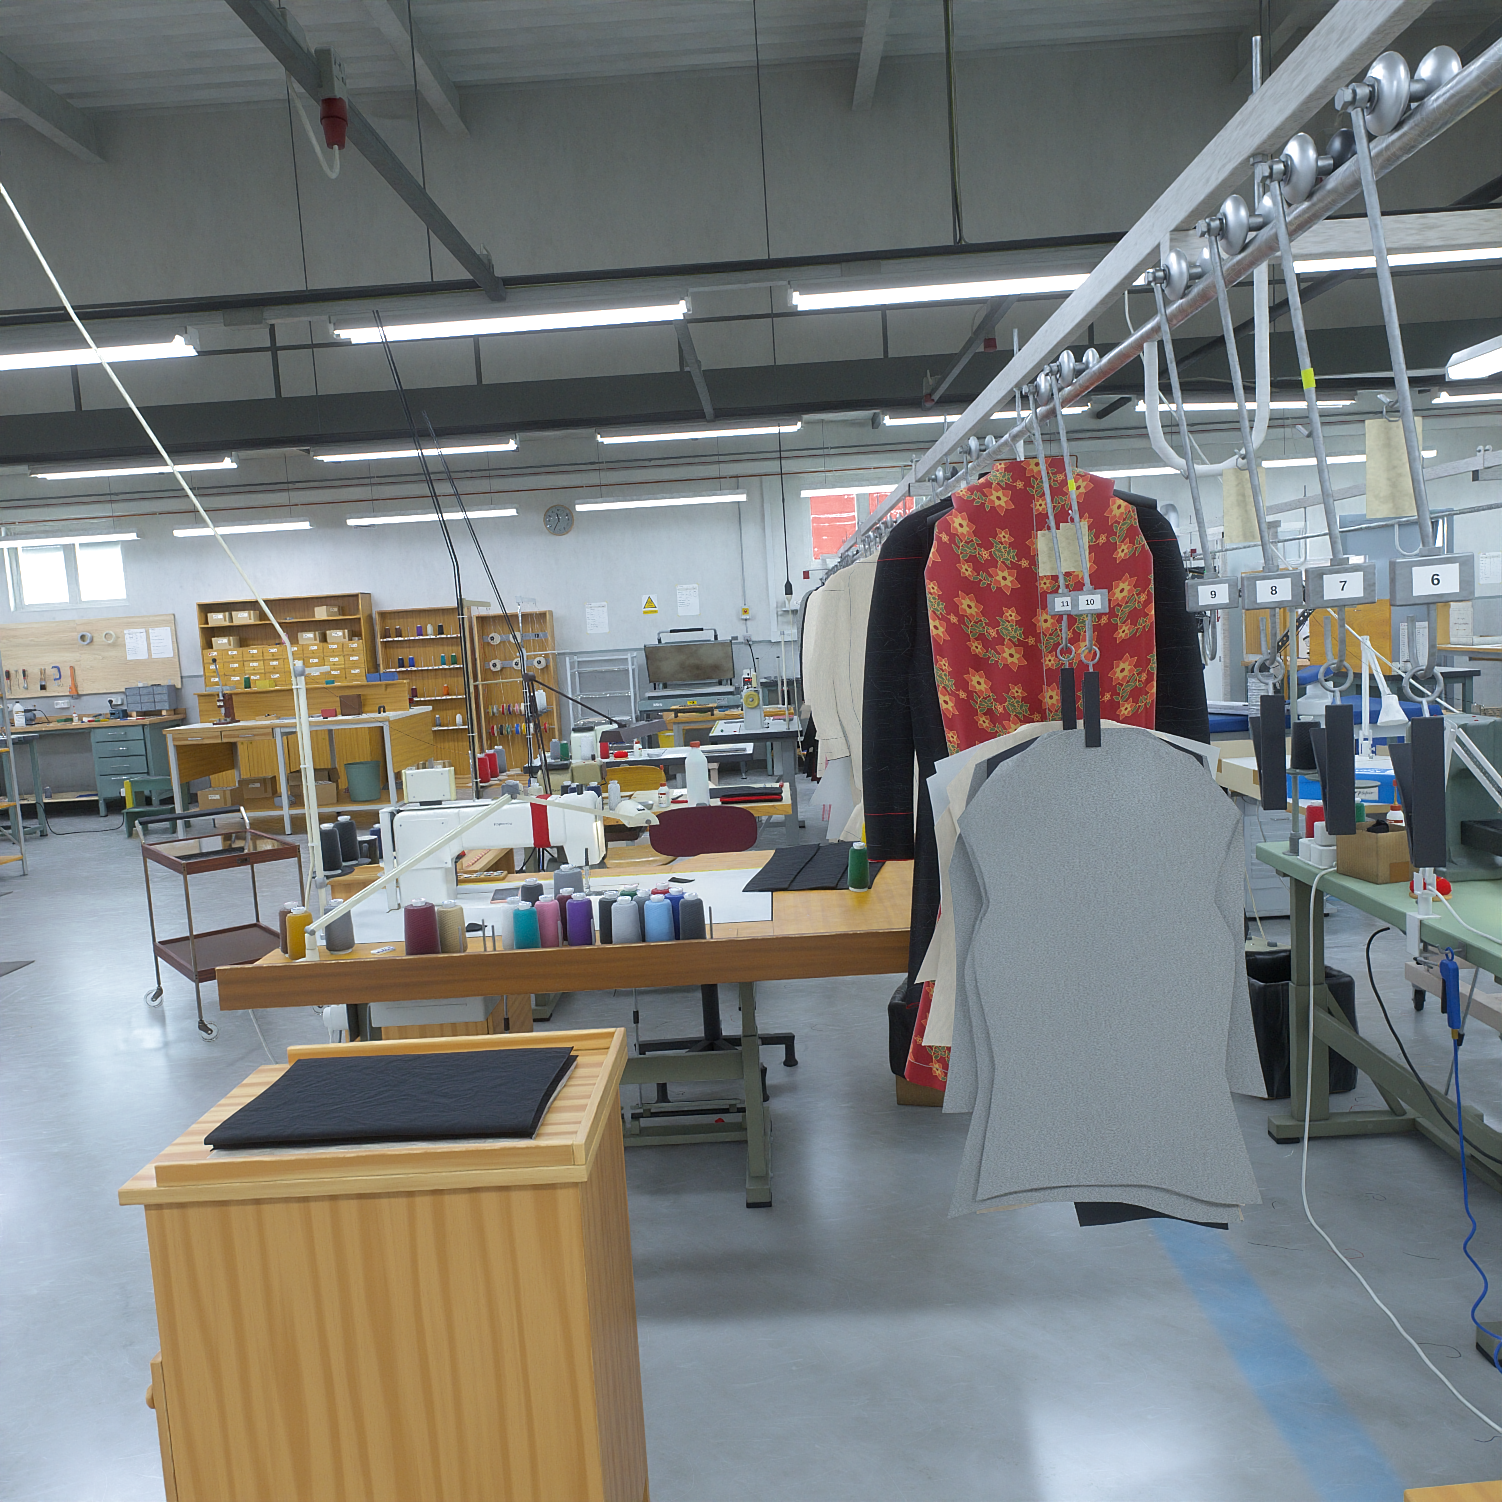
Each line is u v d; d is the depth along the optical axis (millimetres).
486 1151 1529
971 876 1875
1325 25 1202
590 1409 1584
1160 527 2139
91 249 11785
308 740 2766
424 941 2470
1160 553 2143
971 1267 2700
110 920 6911
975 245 5418
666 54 11045
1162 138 11541
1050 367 1758
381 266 11764
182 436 10573
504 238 11720
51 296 11836
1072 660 2055
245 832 5253
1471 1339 2335
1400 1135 3218
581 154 11630
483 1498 1599
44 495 12036
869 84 11001
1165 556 2143
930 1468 2073
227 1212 1563
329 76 3270
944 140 11571
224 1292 1575
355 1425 1591
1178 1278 2606
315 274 11780
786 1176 3199
